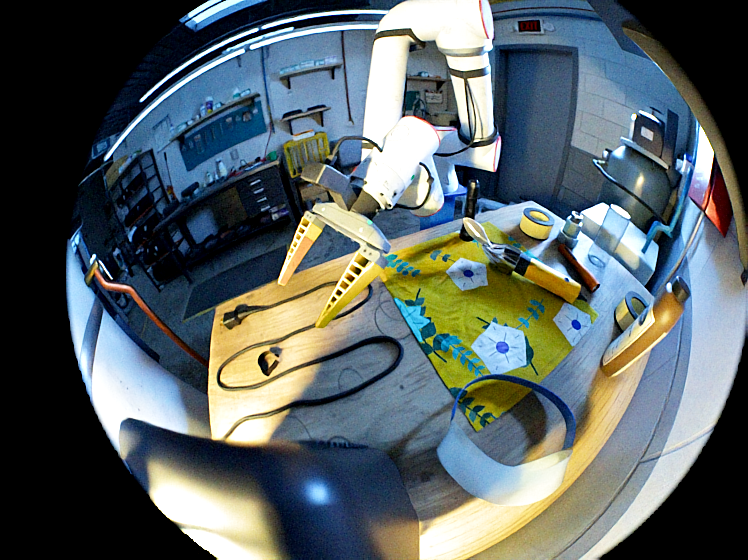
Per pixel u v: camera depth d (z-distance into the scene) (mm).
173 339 290
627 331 198
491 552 63
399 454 192
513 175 2314
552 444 171
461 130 499
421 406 237
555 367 252
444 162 617
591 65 646
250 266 1859
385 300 365
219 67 839
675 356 113
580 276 374
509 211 584
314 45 1290
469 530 104
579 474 122
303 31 913
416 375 269
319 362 279
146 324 1193
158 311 1373
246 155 1826
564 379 235
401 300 362
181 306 1460
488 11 152
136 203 996
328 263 442
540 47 914
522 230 501
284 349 295
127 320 1115
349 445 126
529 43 972
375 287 387
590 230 622
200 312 1408
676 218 271
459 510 130
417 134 265
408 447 198
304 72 1450
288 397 239
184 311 1413
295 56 1297
